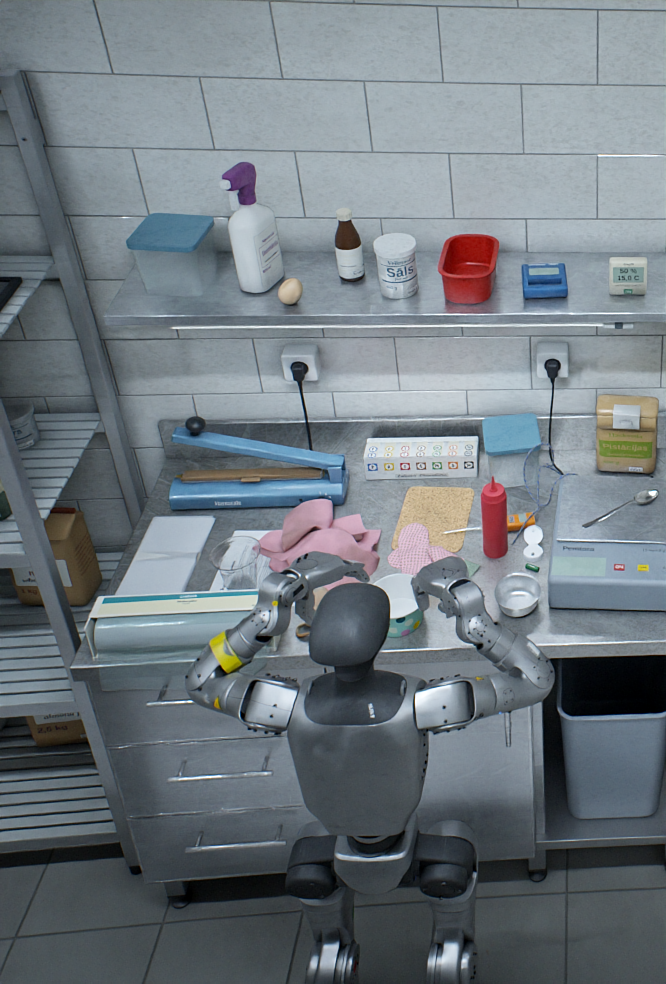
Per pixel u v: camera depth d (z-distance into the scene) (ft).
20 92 7.344
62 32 7.278
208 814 8.460
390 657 7.610
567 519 8.161
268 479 8.604
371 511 8.619
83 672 7.469
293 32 7.347
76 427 8.598
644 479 8.530
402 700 6.291
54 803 9.337
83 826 9.185
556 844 9.078
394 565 8.177
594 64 7.574
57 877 9.427
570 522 8.137
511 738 8.280
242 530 8.429
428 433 9.070
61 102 7.514
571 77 7.612
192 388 8.759
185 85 7.494
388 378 8.826
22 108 7.379
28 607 9.022
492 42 7.453
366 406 8.954
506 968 8.898
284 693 6.324
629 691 10.048
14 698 8.367
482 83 7.603
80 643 8.168
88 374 8.469
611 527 8.110
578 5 7.358
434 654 7.625
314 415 8.969
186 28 7.300
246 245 7.512
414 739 6.294
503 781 8.526
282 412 8.934
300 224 8.072
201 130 7.662
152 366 8.630
